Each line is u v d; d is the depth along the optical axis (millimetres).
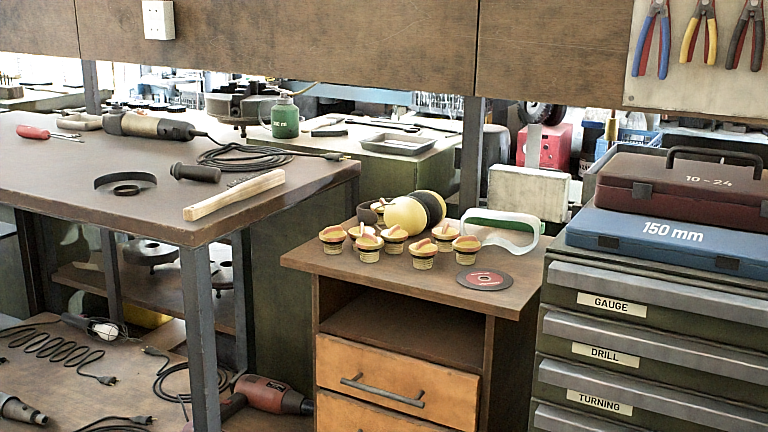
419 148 1708
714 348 912
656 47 1303
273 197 1382
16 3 2076
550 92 1419
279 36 1681
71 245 2596
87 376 2002
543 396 1052
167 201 1347
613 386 968
